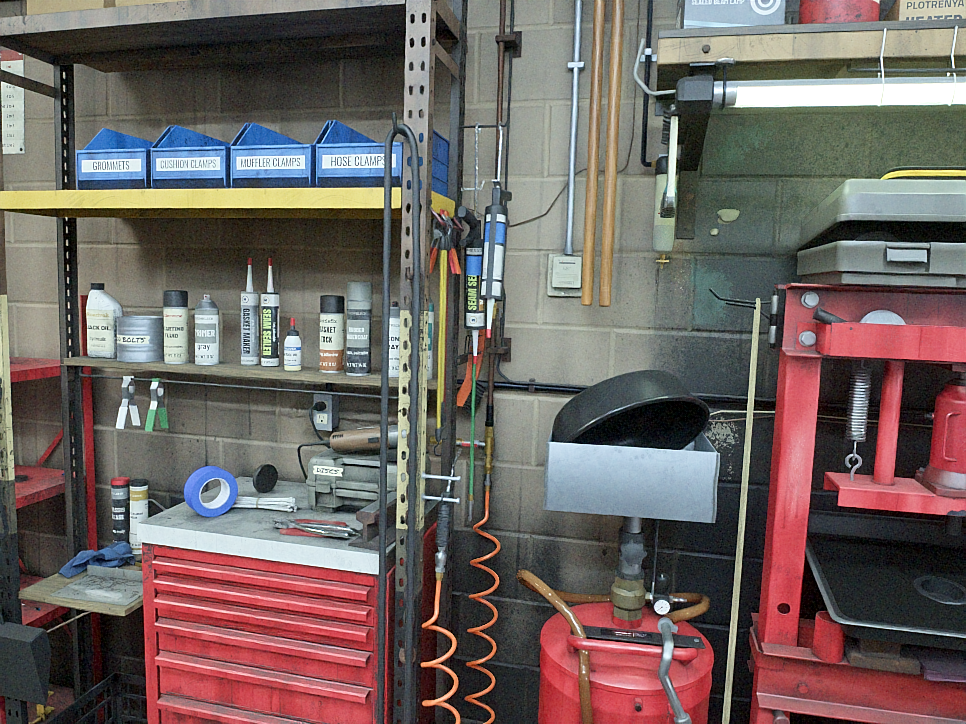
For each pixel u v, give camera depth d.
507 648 2.067
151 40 1.852
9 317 2.376
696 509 1.463
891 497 1.444
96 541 2.350
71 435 2.145
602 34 1.740
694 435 1.659
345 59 2.012
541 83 1.891
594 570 1.984
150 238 2.216
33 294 2.344
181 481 2.275
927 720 1.463
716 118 1.797
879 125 1.711
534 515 2.010
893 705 1.489
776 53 1.343
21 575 2.425
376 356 2.076
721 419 1.865
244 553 1.680
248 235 2.136
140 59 1.928
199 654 1.759
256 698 1.734
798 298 1.460
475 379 1.930
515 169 1.930
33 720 2.245
